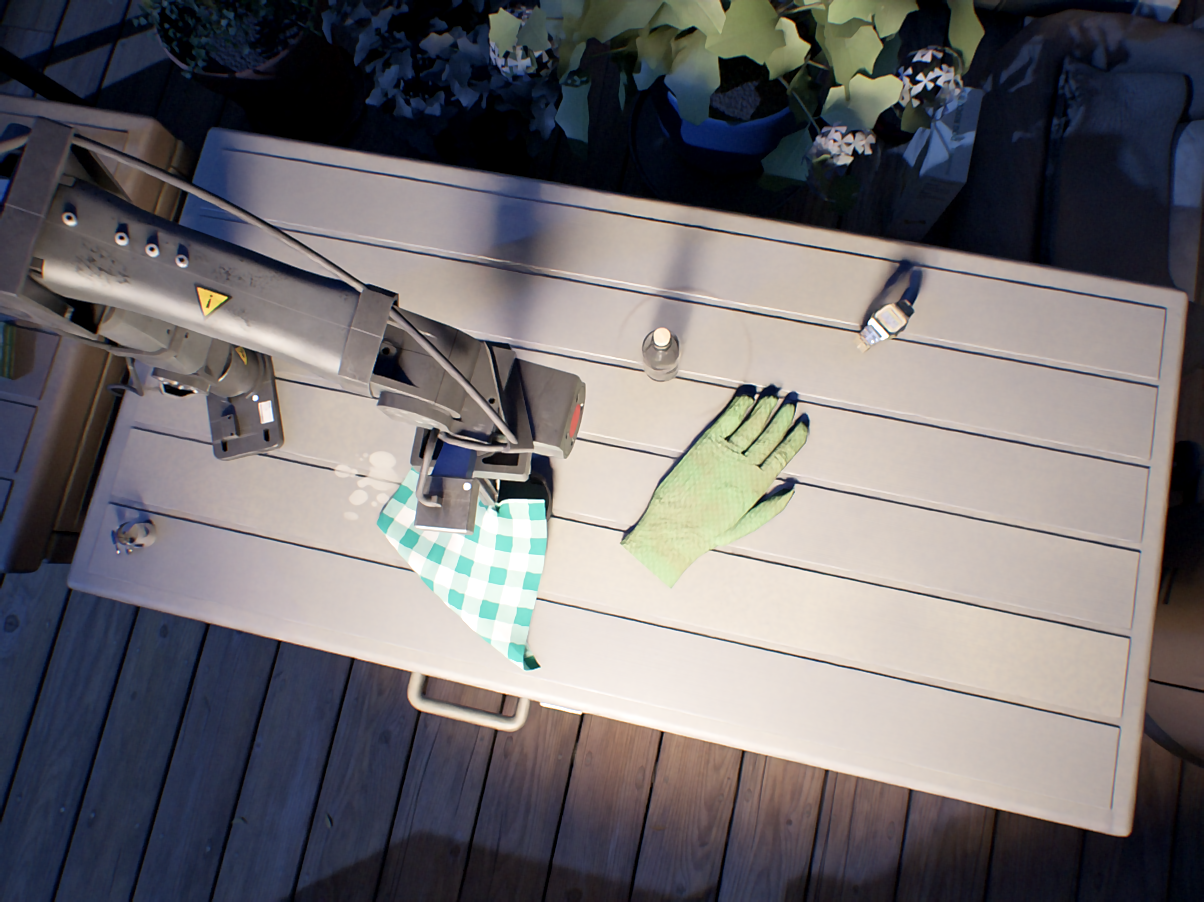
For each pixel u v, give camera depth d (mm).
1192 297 1294
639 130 1386
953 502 749
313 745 1323
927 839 1235
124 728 1349
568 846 1269
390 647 764
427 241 831
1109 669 714
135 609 1384
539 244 822
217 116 1539
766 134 1157
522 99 1178
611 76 1494
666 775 1276
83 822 1327
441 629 762
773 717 727
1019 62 1293
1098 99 1264
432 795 1296
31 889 1314
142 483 807
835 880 1234
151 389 824
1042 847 1221
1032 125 1271
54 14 1604
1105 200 1292
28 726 1365
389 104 1168
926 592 739
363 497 789
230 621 780
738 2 930
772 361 784
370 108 1164
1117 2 1351
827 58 1021
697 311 798
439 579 750
